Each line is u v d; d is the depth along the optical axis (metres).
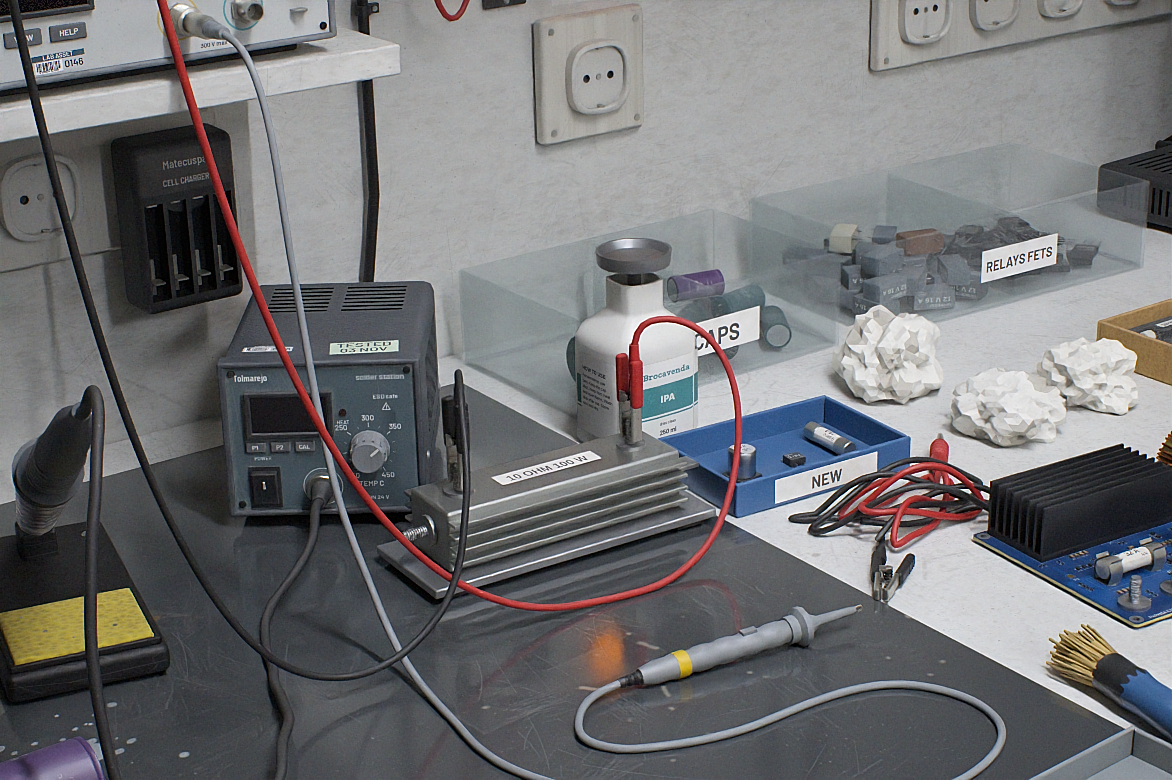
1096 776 0.879
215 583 1.076
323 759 0.914
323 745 0.925
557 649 1.002
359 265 1.328
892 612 1.029
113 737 0.936
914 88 1.566
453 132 1.341
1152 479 1.096
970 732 0.922
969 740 0.916
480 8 1.327
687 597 1.049
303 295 1.203
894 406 1.285
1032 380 1.232
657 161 1.444
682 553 1.096
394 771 0.904
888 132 1.564
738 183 1.492
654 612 1.035
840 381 1.326
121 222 1.194
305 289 1.216
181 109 1.030
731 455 1.171
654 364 1.196
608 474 1.095
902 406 1.284
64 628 0.989
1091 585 1.047
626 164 1.429
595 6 1.377
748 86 1.472
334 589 1.067
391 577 1.078
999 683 0.962
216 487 1.190
